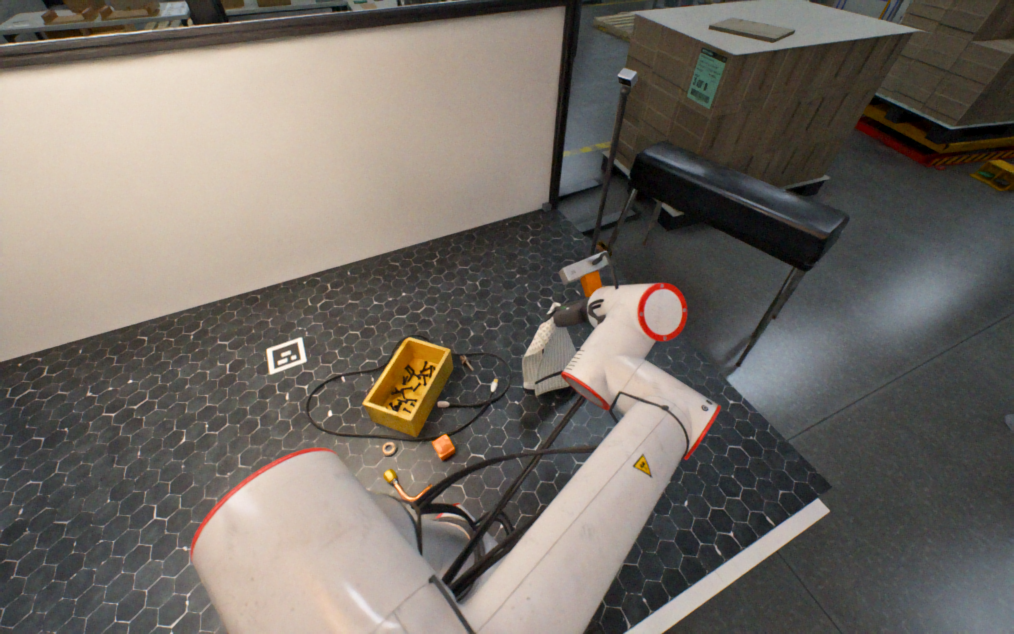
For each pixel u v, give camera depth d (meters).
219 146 1.033
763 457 0.965
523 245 1.510
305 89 1.034
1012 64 3.098
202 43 0.870
